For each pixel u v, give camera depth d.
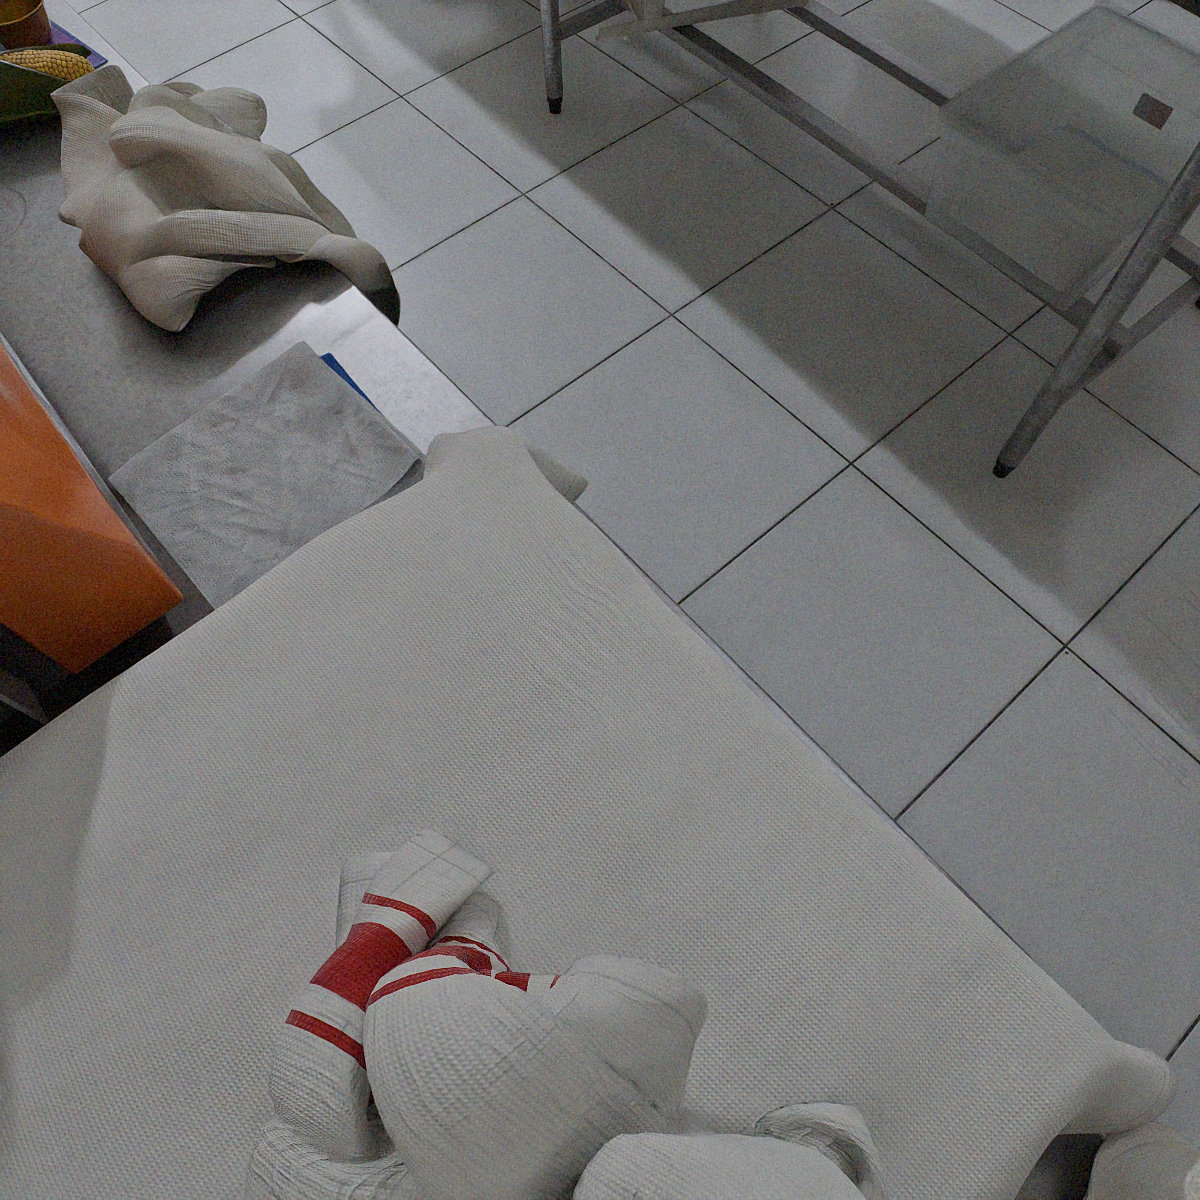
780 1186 0.254
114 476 0.588
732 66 1.664
